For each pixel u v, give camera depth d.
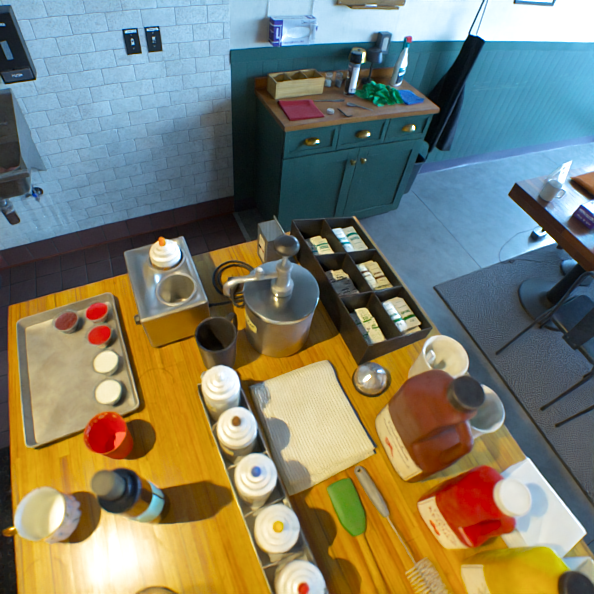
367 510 0.710
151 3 1.543
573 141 3.943
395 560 0.660
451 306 2.391
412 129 2.190
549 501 0.682
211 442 0.761
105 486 0.436
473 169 3.424
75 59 1.583
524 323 2.367
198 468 0.727
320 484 0.732
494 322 2.347
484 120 3.070
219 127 2.166
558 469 1.823
